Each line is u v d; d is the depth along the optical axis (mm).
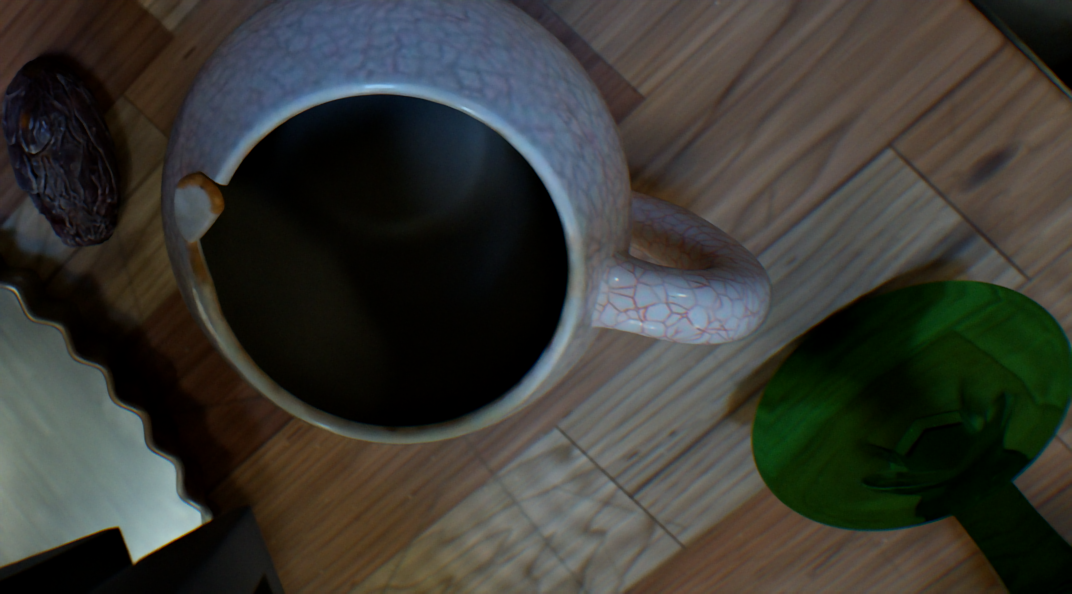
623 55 229
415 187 237
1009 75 213
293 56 167
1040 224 216
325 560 263
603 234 159
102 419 268
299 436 259
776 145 225
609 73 230
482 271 221
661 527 244
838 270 227
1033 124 214
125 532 272
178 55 251
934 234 221
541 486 248
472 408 184
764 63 223
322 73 161
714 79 226
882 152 221
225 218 220
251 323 207
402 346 213
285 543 265
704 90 227
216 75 179
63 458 272
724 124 227
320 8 175
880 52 218
